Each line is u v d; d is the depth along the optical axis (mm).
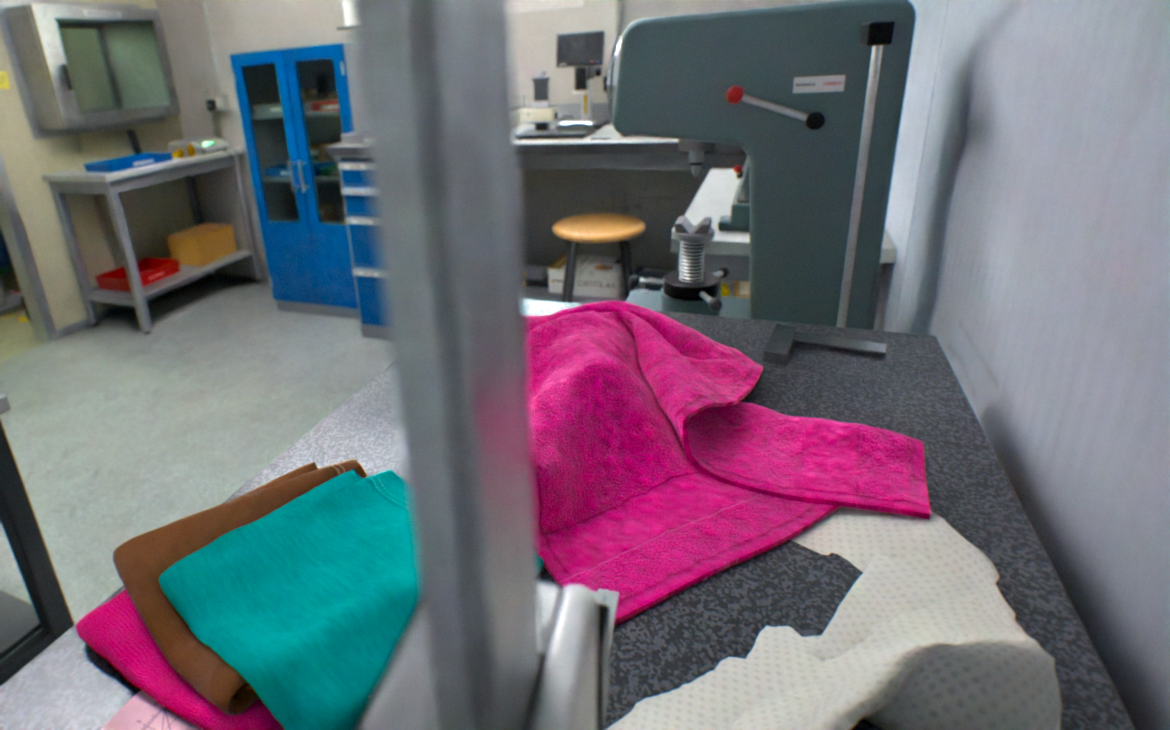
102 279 3298
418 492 79
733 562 384
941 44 981
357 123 2866
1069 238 509
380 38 61
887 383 571
